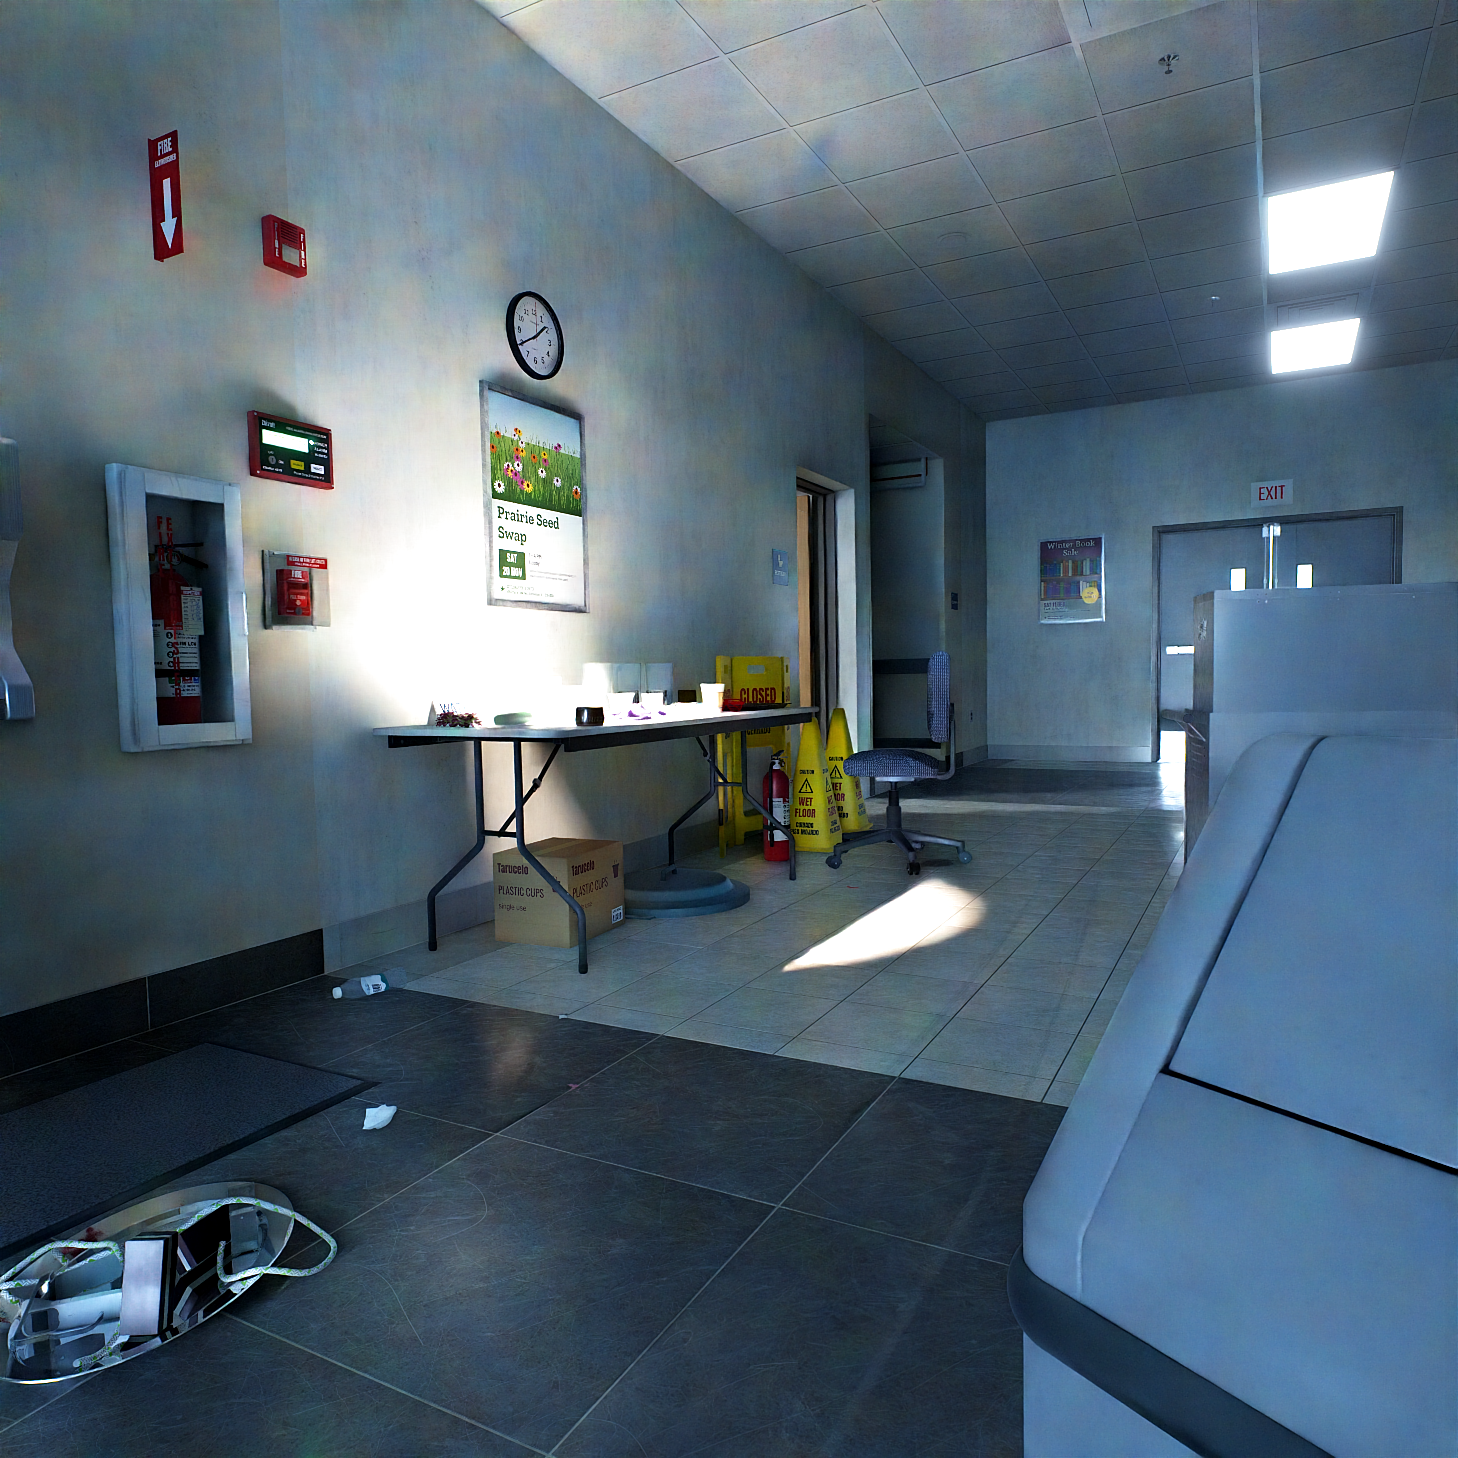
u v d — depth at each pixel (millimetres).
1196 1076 423
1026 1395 445
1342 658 2750
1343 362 8172
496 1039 2509
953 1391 1252
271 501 2926
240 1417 1233
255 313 2873
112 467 2490
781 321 5879
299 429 2969
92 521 2486
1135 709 9468
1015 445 9832
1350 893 429
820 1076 2239
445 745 3549
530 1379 1289
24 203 2344
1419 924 402
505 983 2969
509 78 3799
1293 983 421
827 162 4830
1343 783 465
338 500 3134
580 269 4196
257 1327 1406
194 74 2704
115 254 2527
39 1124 2050
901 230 5591
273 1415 1235
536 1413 1229
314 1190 1780
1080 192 5186
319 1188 1787
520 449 3863
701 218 5060
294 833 3008
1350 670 2747
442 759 3537
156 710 2569
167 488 2587
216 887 2789
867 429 7117
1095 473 9503
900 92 4258
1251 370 8388
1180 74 4169
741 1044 2442
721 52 3956
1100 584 9534
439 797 3527
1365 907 421
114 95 2521
